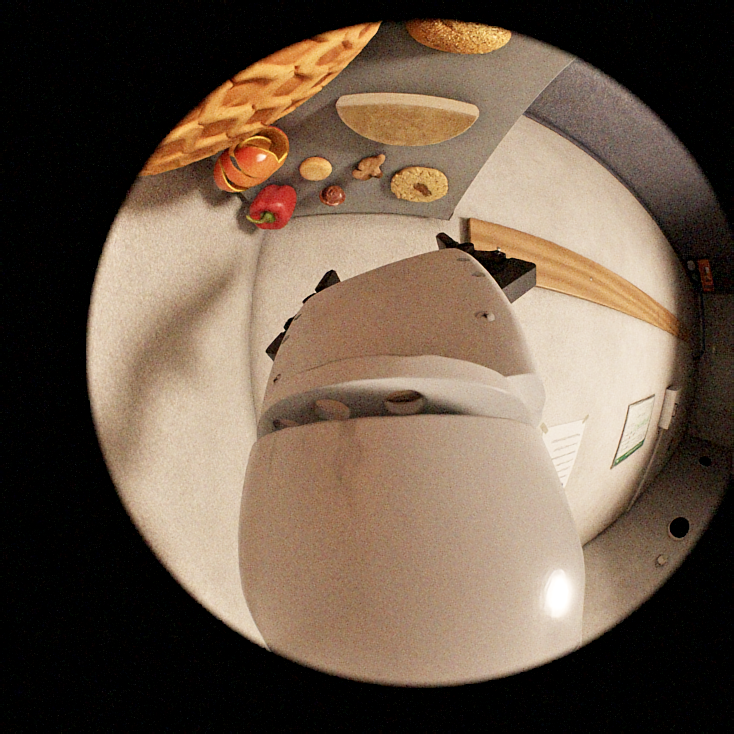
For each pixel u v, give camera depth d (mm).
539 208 467
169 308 130
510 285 95
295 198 239
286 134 119
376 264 406
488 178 433
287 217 242
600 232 525
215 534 126
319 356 57
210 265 204
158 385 111
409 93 94
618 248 552
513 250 437
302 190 252
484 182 432
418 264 93
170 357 139
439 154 200
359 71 54
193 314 184
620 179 569
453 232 428
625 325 572
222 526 155
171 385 138
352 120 114
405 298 68
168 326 132
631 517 749
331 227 381
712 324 945
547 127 464
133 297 58
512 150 441
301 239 371
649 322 604
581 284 485
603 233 529
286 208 227
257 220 210
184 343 169
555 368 503
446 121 121
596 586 332
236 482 249
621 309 536
